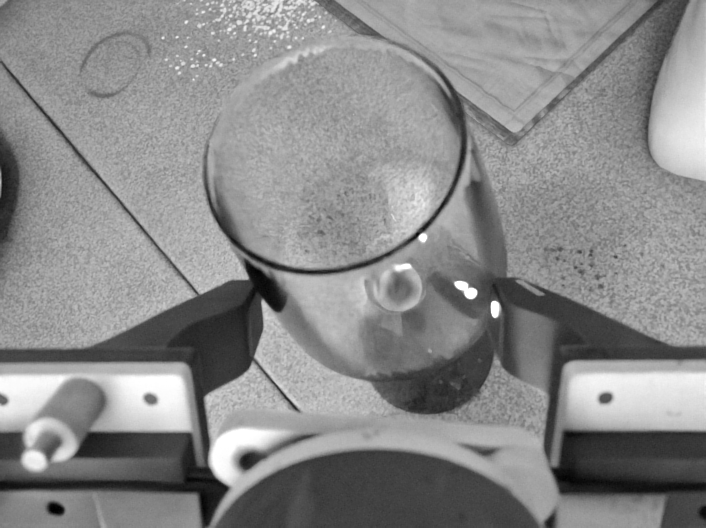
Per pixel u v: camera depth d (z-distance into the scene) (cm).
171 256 40.6
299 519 7.5
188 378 11.4
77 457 11.0
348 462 8.2
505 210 36.6
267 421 9.6
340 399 34.8
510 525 7.9
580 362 11.2
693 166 33.3
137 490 11.0
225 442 9.5
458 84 40.1
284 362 36.3
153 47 47.5
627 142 36.5
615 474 10.8
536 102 38.4
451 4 42.4
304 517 7.5
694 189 34.6
